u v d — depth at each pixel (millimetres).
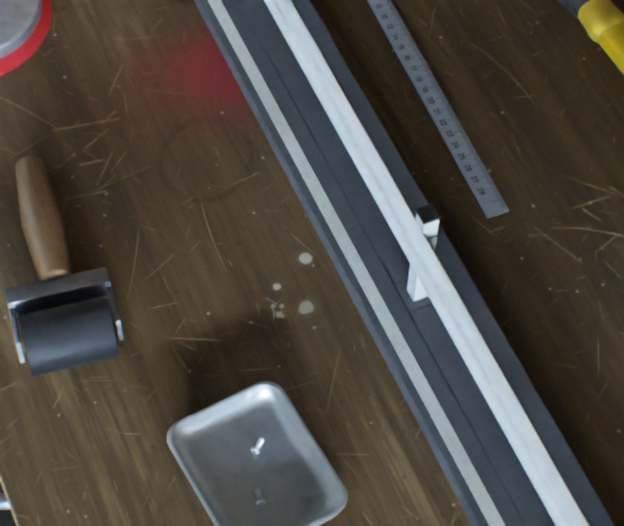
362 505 938
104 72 1111
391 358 976
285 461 949
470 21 1143
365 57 1123
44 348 955
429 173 1070
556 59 1125
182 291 1016
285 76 1094
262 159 1073
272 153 1076
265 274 1024
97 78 1108
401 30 1135
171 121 1089
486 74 1117
